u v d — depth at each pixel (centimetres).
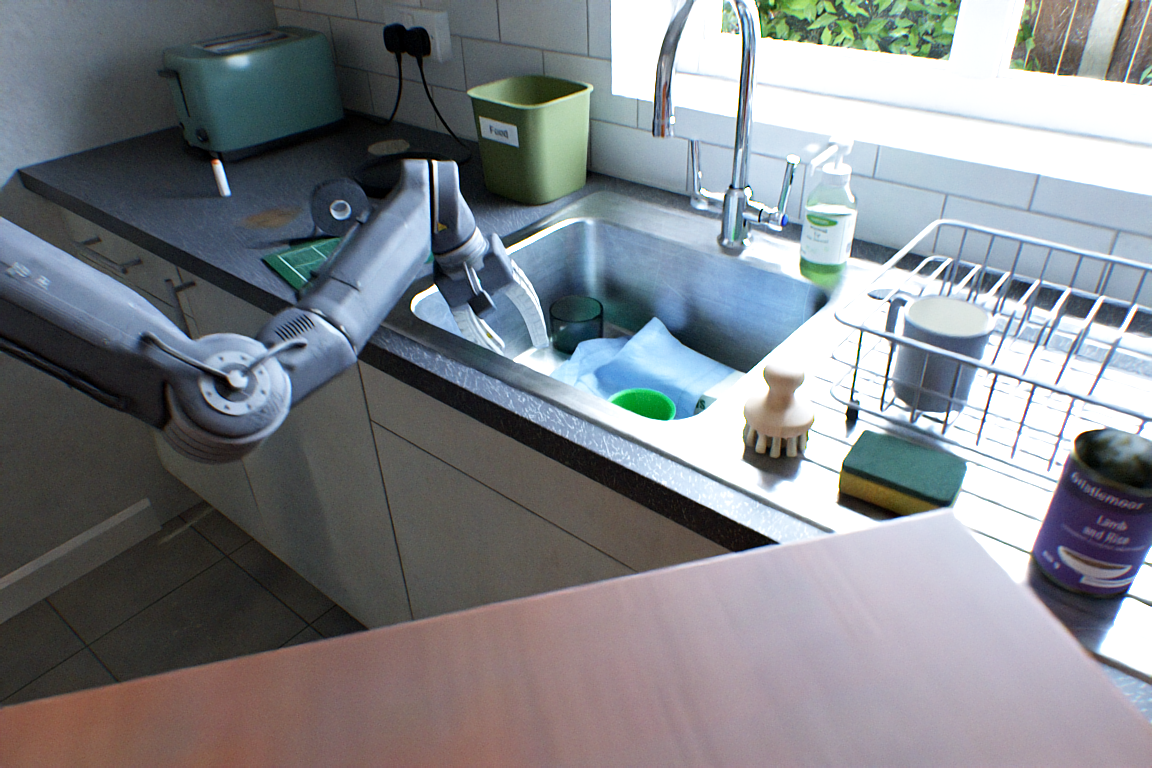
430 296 109.4
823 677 30.5
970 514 72.2
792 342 95.4
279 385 74.9
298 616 180.6
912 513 71.2
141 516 199.4
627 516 88.4
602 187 138.3
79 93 159.8
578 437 82.3
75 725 29.9
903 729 28.7
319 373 79.6
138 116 169.5
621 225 124.8
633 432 82.1
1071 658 30.9
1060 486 63.2
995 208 104.9
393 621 147.8
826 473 77.3
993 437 80.4
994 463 77.7
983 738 28.3
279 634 176.7
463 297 102.5
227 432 71.3
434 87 161.8
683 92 133.7
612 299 131.7
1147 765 27.3
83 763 28.6
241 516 178.0
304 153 157.9
